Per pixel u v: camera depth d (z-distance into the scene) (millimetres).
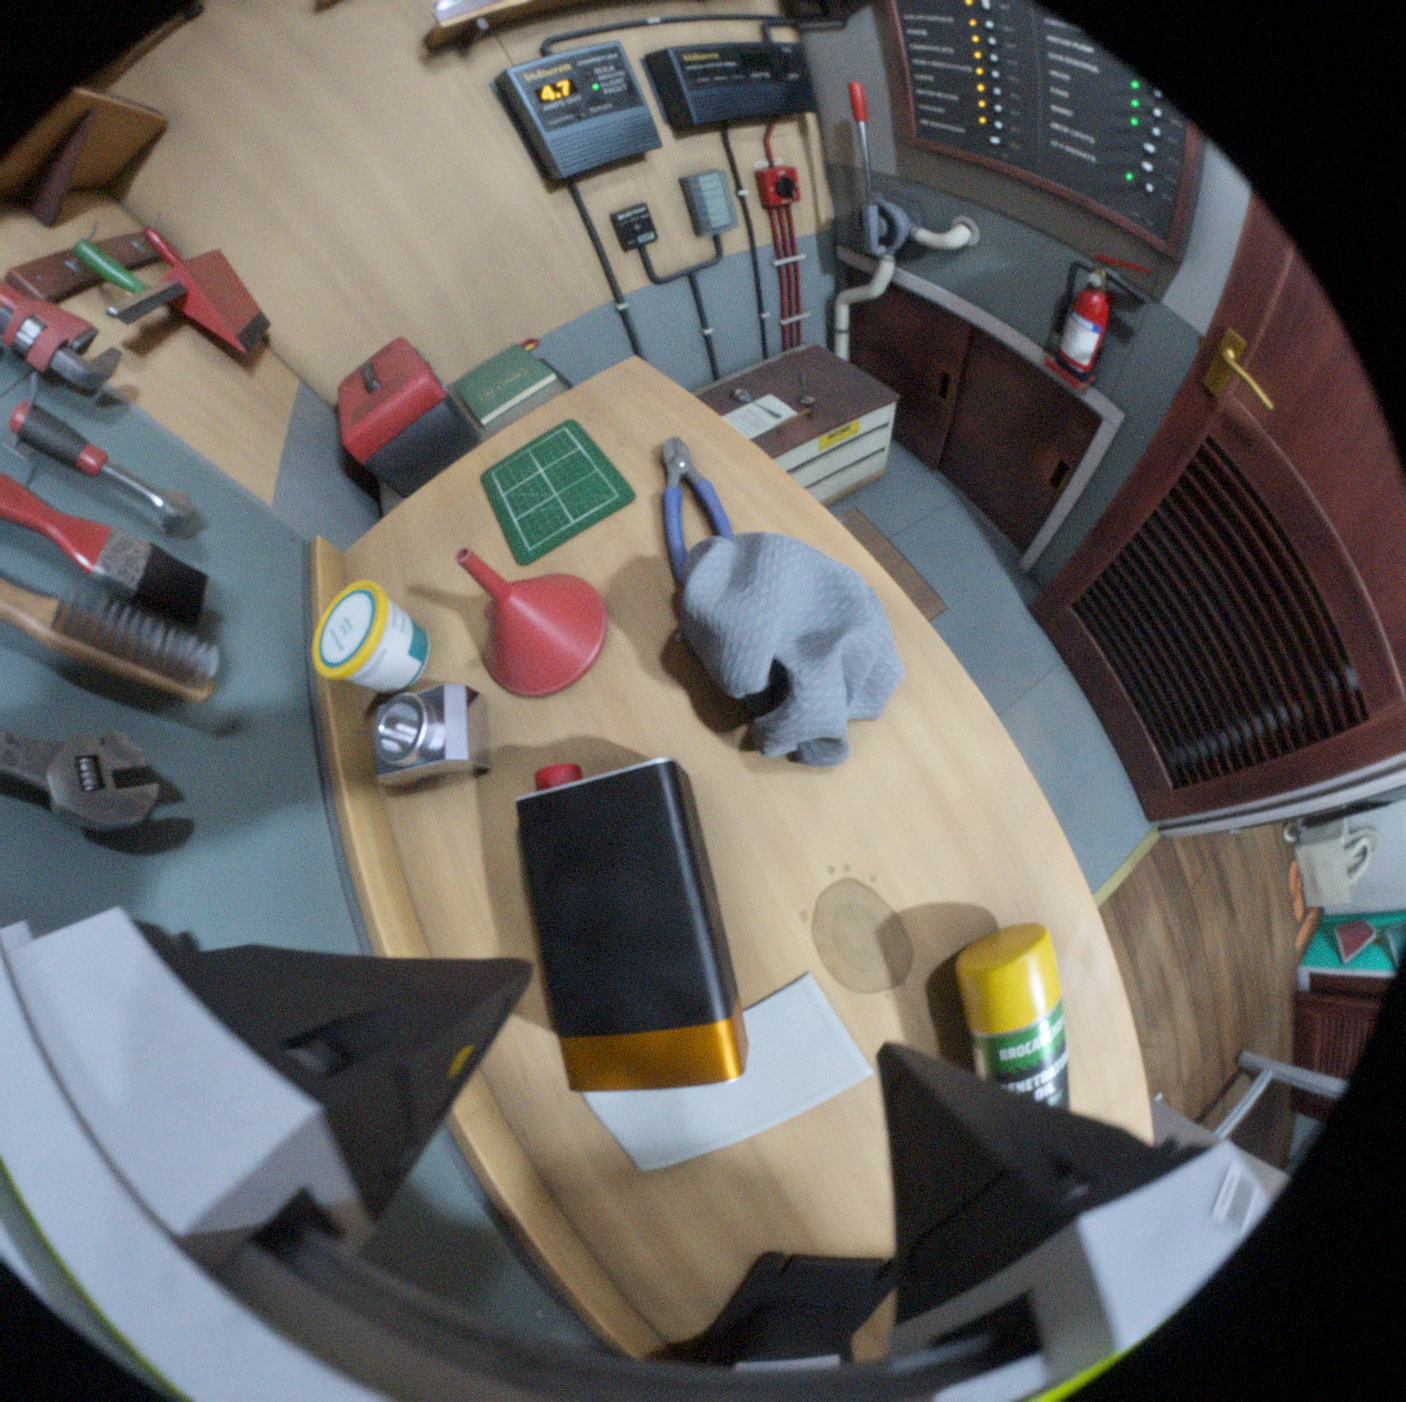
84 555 153
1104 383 428
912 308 791
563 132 401
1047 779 871
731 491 382
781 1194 199
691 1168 228
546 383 688
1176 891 590
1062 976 187
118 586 181
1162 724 597
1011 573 1041
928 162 352
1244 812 350
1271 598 207
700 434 415
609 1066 215
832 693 243
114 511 207
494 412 694
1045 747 894
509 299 770
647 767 266
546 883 263
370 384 575
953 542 1130
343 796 359
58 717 136
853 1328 102
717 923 248
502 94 313
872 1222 164
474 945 334
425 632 439
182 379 328
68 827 123
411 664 413
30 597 108
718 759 319
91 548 158
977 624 1048
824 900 268
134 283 176
